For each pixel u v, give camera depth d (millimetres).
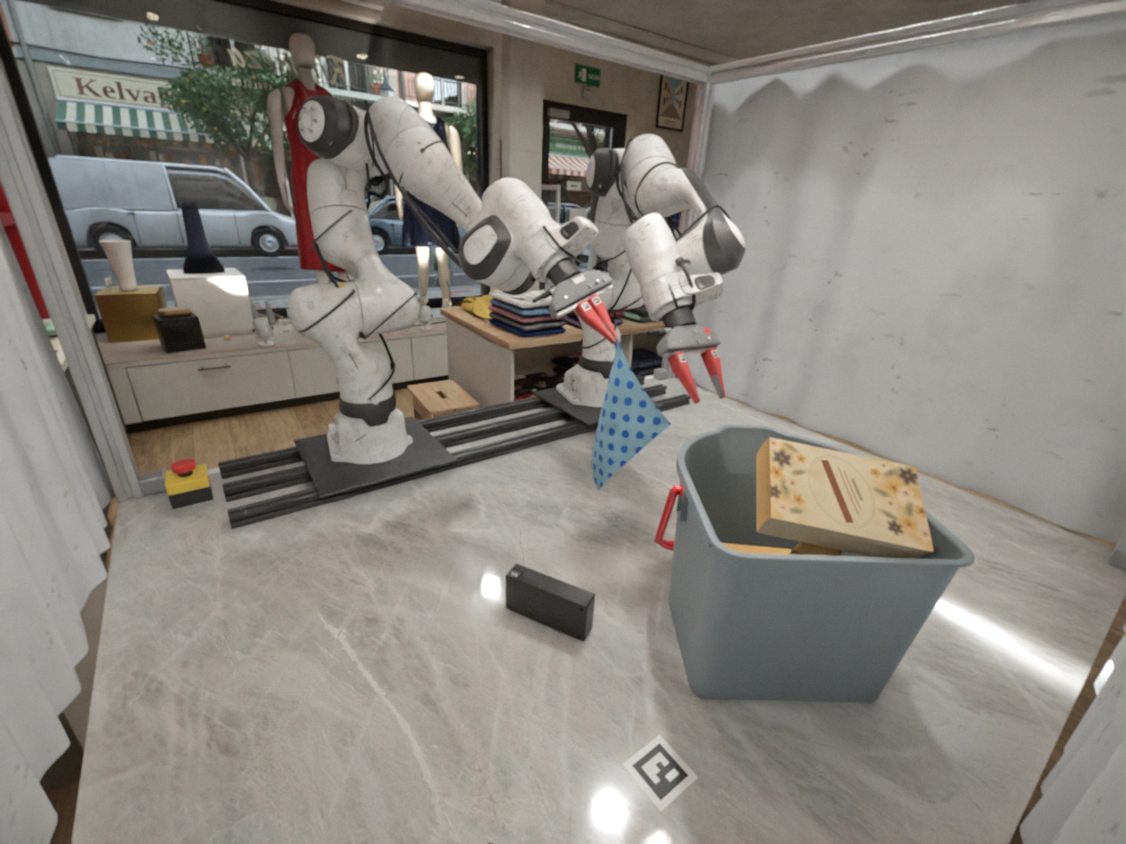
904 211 1230
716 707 661
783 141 1428
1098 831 343
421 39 3926
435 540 949
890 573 558
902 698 688
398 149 887
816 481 583
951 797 573
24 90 2903
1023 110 1024
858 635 609
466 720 627
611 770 581
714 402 1697
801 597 576
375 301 1025
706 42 5047
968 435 1210
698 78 1492
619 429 842
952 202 1151
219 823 514
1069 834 369
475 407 2483
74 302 869
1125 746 337
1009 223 1072
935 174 1170
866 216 1291
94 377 919
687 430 1474
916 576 561
